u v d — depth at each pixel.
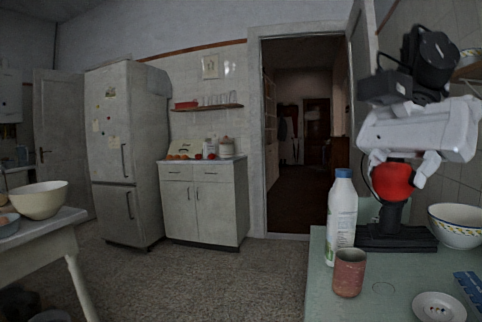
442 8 0.758
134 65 1.834
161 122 2.282
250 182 2.368
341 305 0.424
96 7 2.570
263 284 1.629
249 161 2.337
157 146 2.230
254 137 2.273
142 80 1.957
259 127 2.248
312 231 0.803
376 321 0.363
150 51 2.440
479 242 0.485
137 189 1.960
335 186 0.557
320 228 0.824
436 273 0.467
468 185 0.720
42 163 2.209
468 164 0.723
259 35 2.108
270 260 1.970
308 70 6.925
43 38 2.562
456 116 0.224
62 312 0.847
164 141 2.343
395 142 0.305
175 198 2.119
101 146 1.929
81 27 2.685
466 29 0.630
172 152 2.229
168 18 2.324
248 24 2.125
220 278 1.715
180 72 2.383
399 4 1.229
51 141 2.317
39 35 2.484
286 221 2.856
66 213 0.760
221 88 2.296
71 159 2.596
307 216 2.985
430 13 0.874
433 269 0.485
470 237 0.486
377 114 0.365
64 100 2.442
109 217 2.036
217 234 2.063
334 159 3.584
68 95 2.489
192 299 1.455
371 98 0.287
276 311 1.334
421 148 0.260
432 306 0.358
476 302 0.307
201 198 2.047
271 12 2.050
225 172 1.951
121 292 1.461
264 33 2.093
